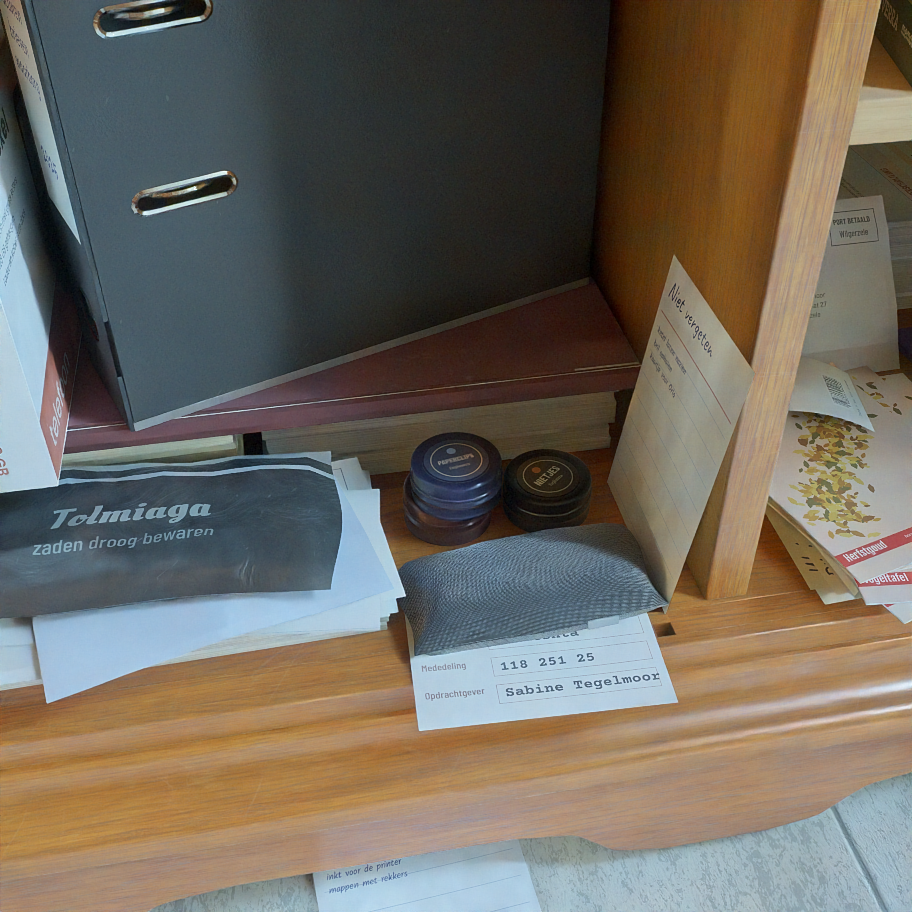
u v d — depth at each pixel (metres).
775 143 0.421
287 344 0.575
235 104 0.488
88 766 0.511
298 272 0.554
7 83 0.516
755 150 0.439
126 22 0.514
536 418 0.637
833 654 0.560
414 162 0.553
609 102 0.619
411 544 0.596
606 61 0.616
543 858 0.631
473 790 0.533
